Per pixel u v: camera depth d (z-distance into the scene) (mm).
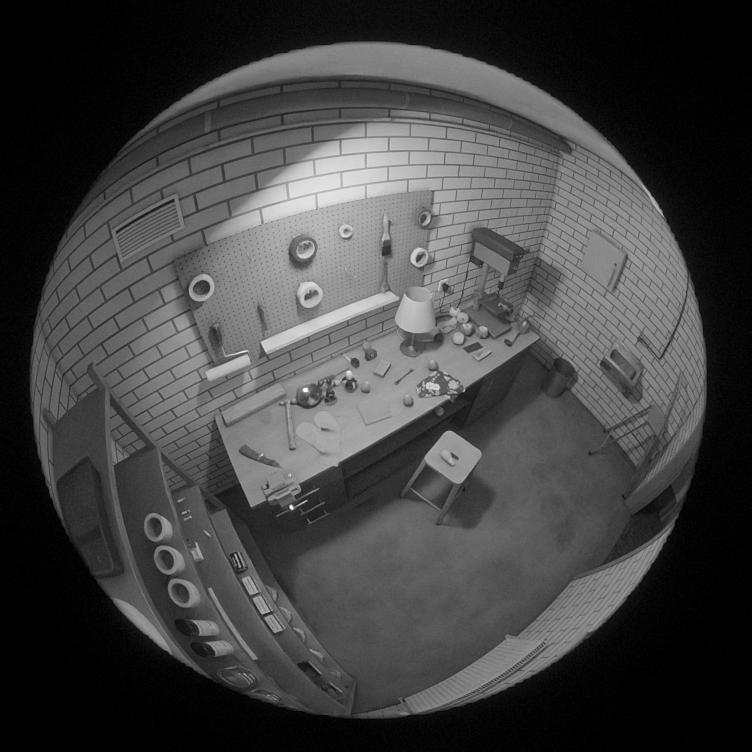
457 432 2604
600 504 2037
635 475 1858
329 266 1440
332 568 1890
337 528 2090
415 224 1533
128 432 1321
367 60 387
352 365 1894
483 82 471
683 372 1394
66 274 609
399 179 1298
